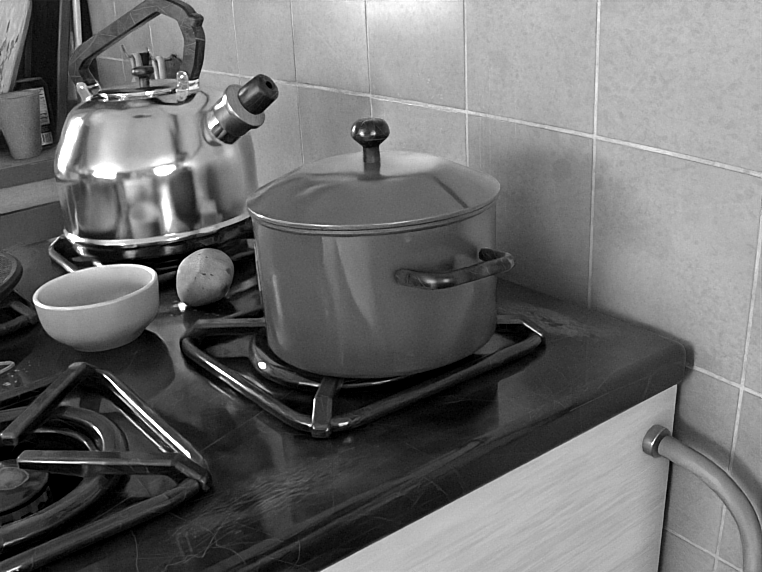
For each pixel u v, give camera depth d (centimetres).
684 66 54.7
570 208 67.4
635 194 62.0
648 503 68.0
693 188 58.0
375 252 47.8
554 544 60.5
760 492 63.1
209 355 57.6
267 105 70.8
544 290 73.1
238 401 53.9
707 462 61.5
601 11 57.9
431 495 47.9
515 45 65.2
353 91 83.8
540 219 70.4
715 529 67.9
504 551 56.5
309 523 42.9
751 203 55.0
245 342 61.8
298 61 89.4
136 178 68.4
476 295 53.2
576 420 55.2
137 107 68.2
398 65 76.9
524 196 70.8
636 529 68.2
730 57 52.0
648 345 61.7
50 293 61.6
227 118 70.6
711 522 68.0
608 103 60.7
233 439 49.8
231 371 55.2
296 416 50.3
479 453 49.8
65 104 138.8
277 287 50.7
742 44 51.0
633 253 64.2
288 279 49.7
